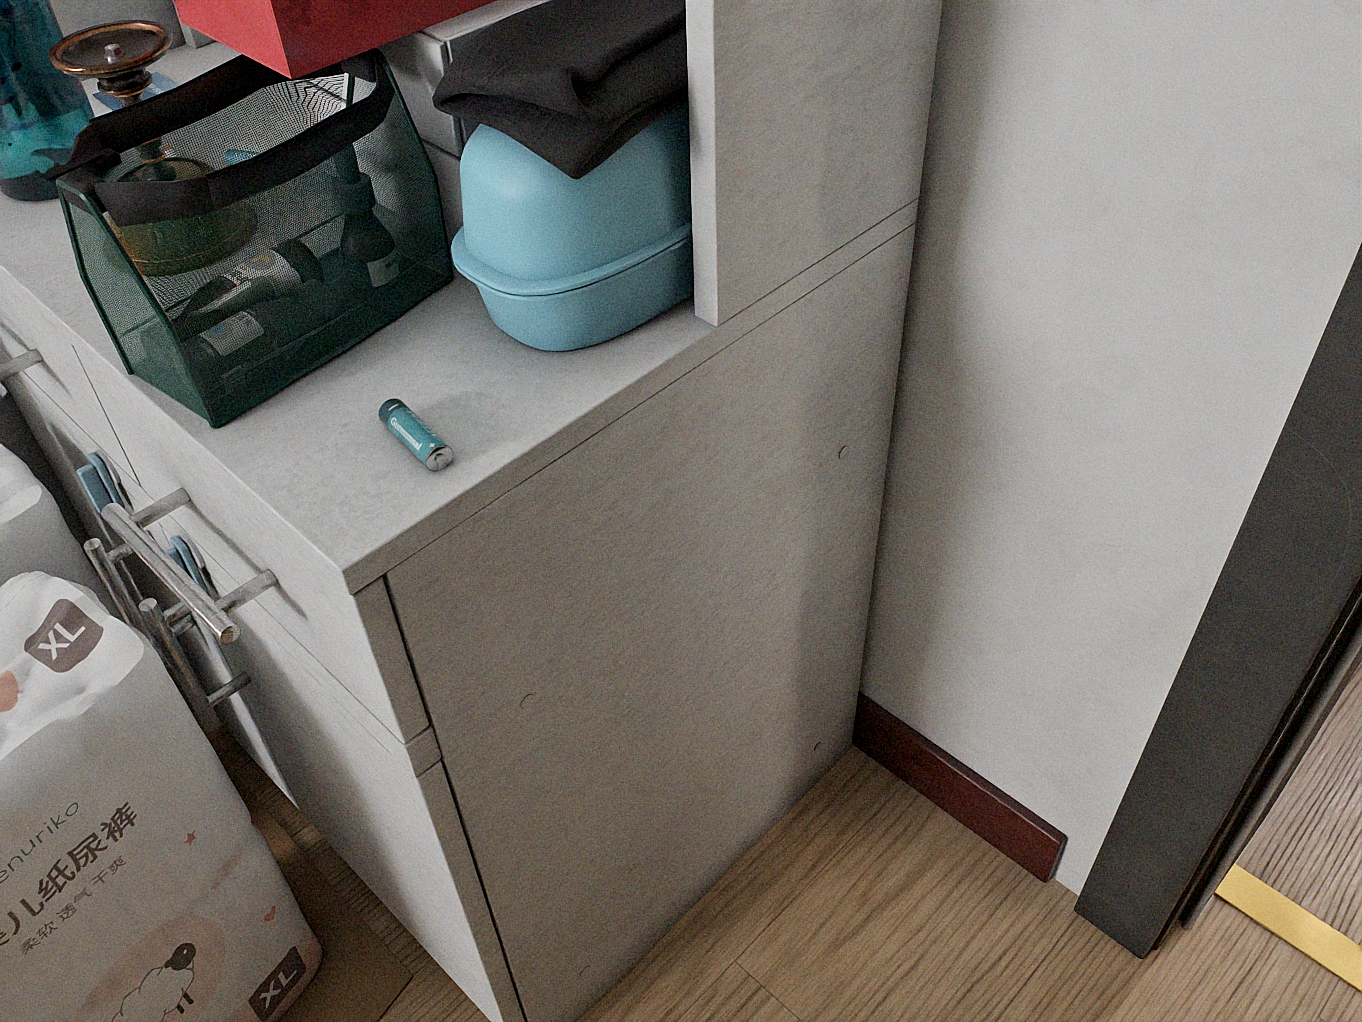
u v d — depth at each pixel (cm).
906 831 110.8
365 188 64.0
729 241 61.8
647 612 74.3
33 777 66.3
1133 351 70.7
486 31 57.7
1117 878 97.1
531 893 81.4
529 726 70.5
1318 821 110.1
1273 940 101.9
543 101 53.3
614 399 61.1
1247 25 56.1
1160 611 80.3
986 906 105.1
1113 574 81.6
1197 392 69.0
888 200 71.6
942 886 106.7
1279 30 55.2
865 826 111.3
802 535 85.5
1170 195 63.6
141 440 69.5
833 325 74.1
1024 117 67.5
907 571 98.3
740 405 70.5
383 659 57.8
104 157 52.6
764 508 79.1
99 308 59.8
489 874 75.7
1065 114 65.6
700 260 62.7
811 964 101.8
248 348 59.9
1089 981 99.9
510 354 63.6
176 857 79.7
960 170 72.7
